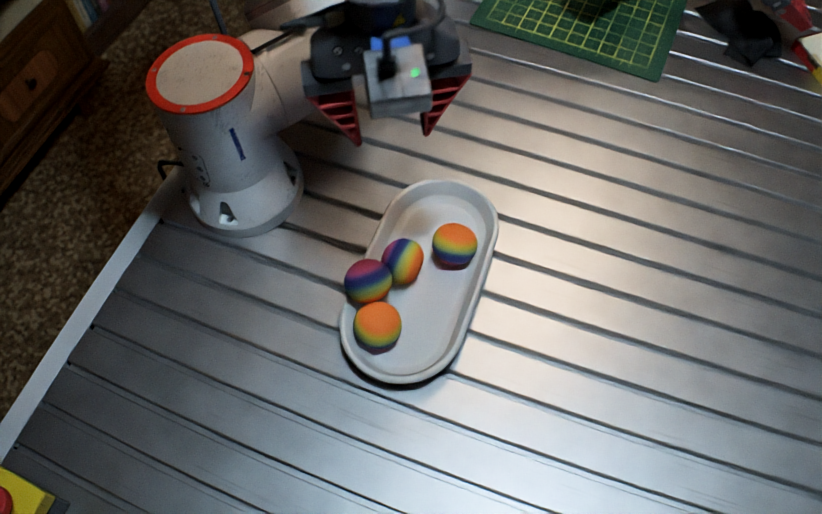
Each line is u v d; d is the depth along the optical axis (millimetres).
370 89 451
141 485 670
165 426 706
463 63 538
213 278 807
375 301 741
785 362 740
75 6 2087
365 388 733
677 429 702
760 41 997
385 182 895
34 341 1638
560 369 742
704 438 695
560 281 802
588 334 765
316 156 909
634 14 1058
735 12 1023
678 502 670
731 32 1028
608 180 894
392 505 663
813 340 754
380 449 705
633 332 765
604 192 872
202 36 734
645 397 722
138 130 2025
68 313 1683
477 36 1033
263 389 731
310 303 789
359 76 789
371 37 477
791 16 929
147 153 1974
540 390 729
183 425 719
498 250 826
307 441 699
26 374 1588
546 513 668
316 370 747
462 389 731
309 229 845
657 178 884
